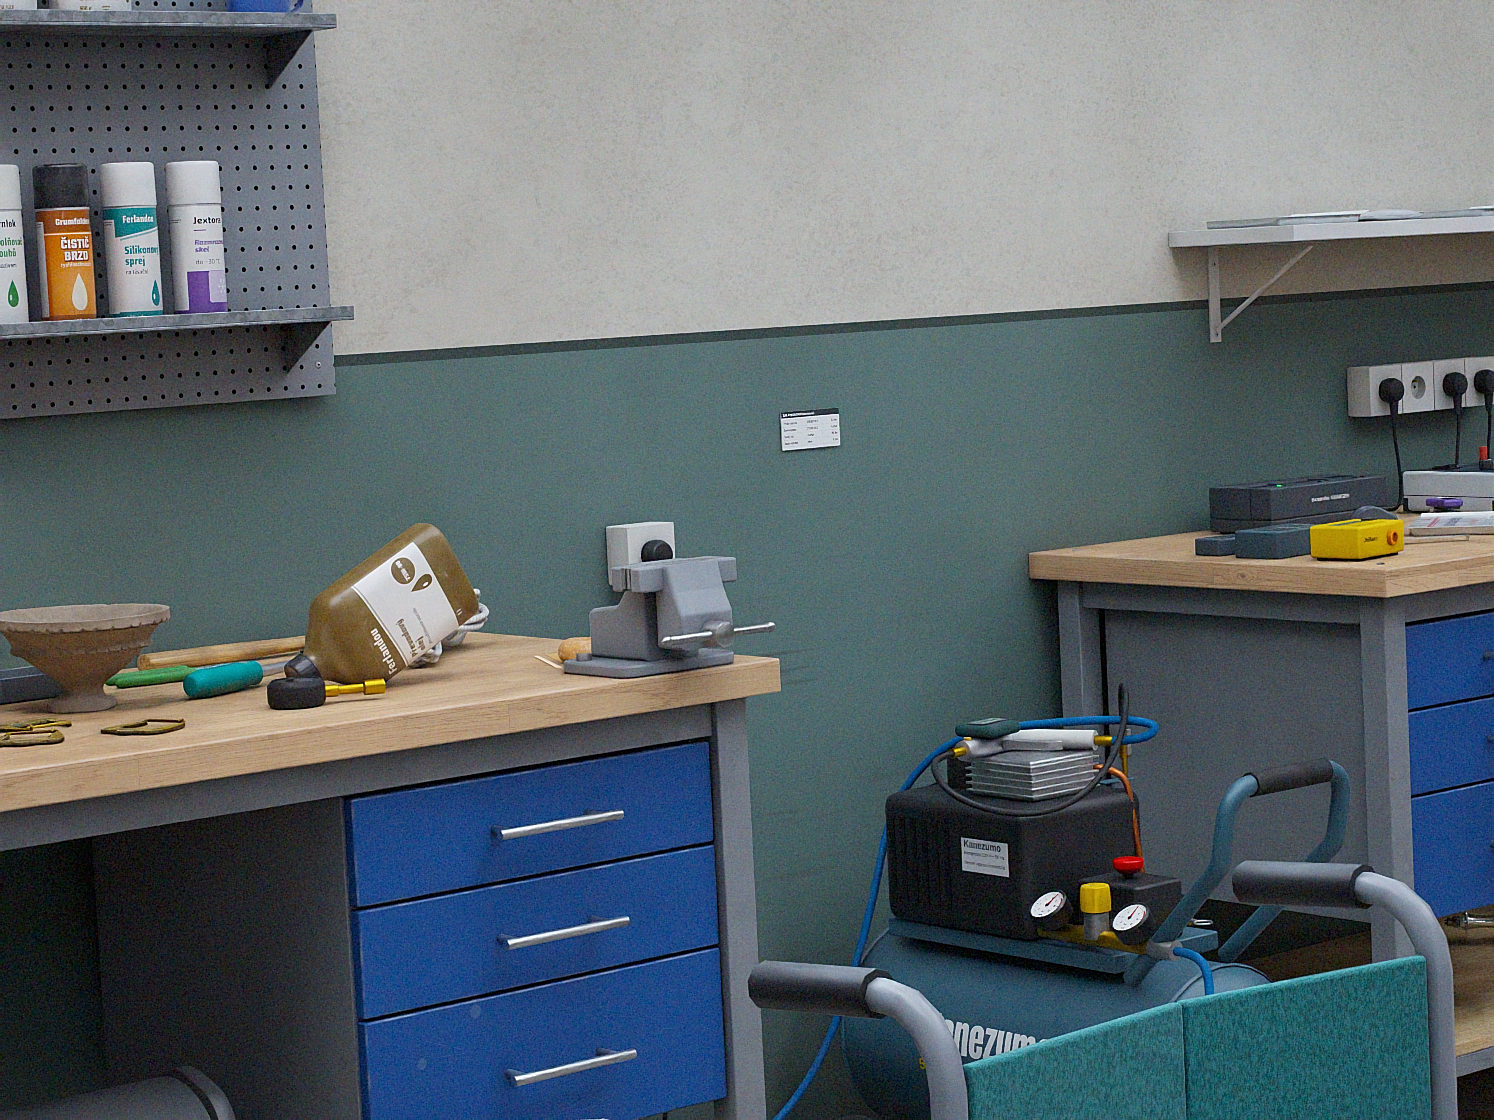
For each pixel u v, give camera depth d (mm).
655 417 4718
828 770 4947
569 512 4628
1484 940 5557
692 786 3927
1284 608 4855
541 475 4595
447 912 3711
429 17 4453
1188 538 5308
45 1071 4145
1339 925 5692
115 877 4038
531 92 4563
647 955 3892
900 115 4994
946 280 5064
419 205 4453
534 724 3728
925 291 5038
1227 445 5474
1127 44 5295
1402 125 5726
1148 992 4390
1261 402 5523
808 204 4885
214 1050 3896
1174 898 4493
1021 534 5183
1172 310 5381
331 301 4371
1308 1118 2188
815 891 4938
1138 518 5347
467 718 3670
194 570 4254
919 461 5042
